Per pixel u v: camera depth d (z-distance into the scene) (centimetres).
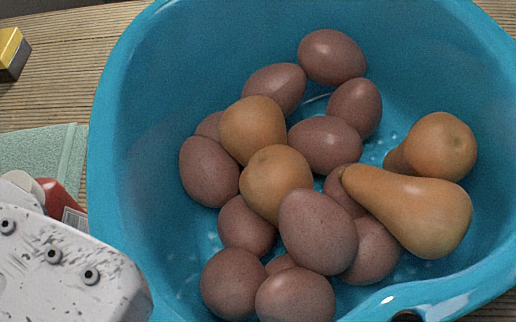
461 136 45.6
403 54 53.9
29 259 17.0
